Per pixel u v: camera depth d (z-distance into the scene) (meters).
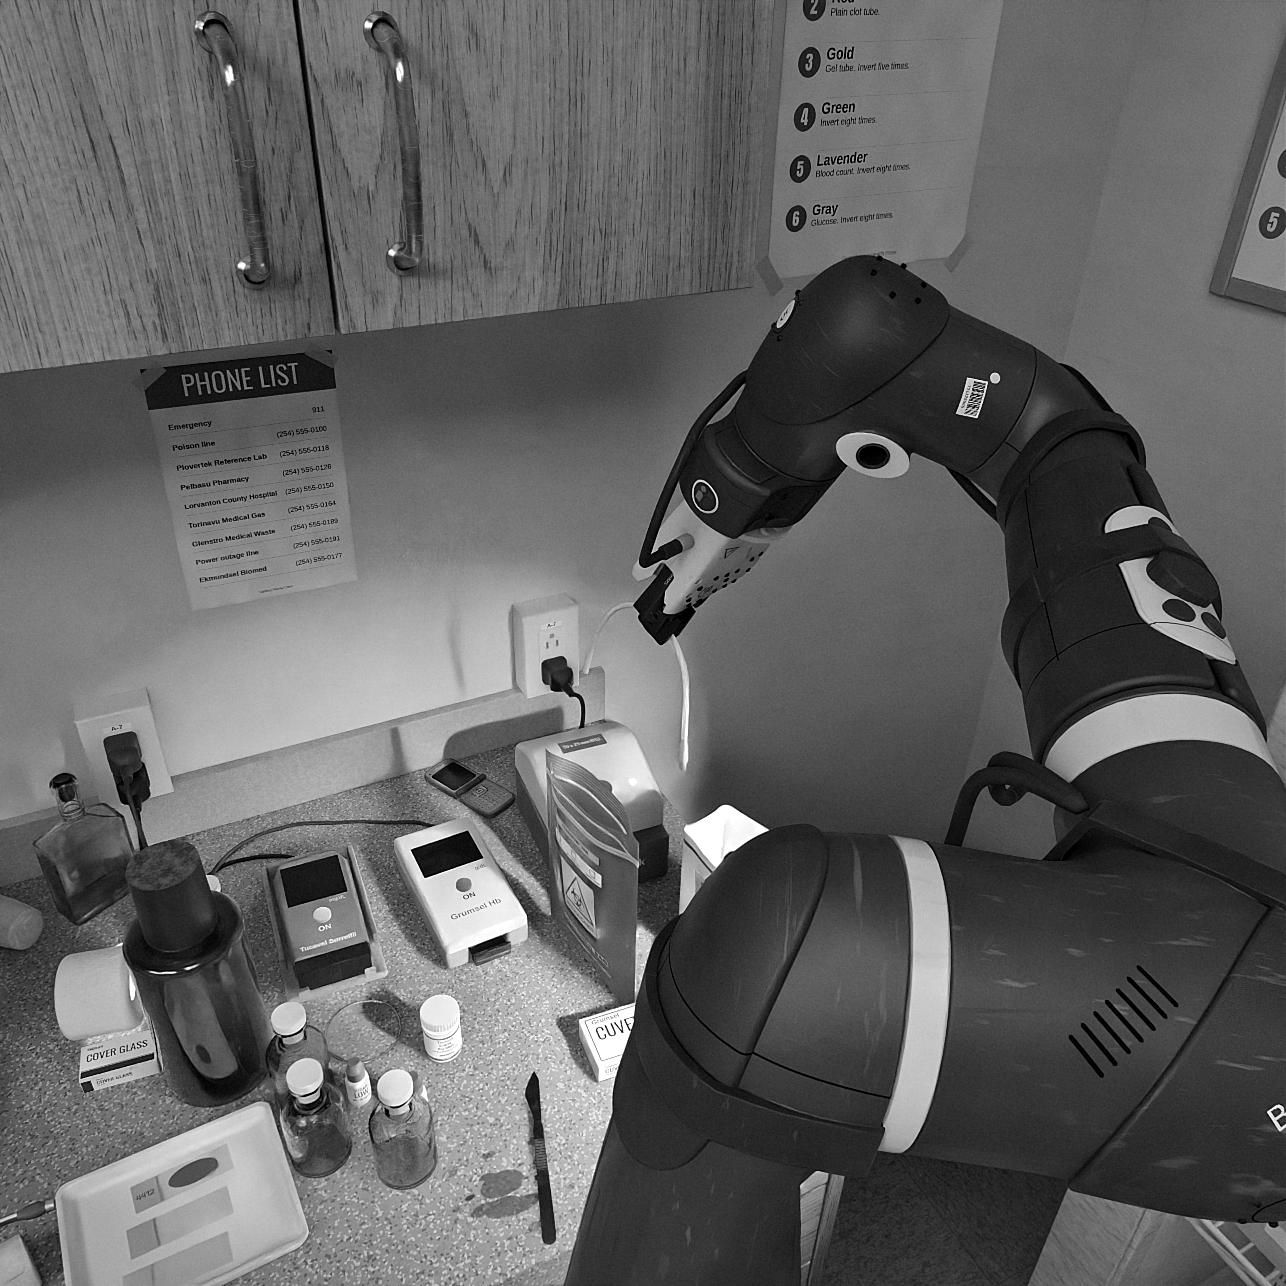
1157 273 1.317
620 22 0.686
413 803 1.251
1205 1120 0.317
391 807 1.244
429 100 0.659
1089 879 0.360
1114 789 0.416
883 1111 0.329
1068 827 0.431
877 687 1.642
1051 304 1.415
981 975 0.327
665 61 0.711
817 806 1.721
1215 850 0.369
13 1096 0.923
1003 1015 0.323
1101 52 1.254
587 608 1.316
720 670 1.472
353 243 0.679
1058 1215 0.859
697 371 1.220
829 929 0.334
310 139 0.640
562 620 1.261
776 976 0.331
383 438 1.092
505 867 1.165
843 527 1.444
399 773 1.288
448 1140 0.896
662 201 0.758
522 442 1.165
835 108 1.136
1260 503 1.264
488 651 1.281
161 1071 0.946
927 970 0.327
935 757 1.801
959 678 1.724
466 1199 0.853
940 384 0.608
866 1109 0.329
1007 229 1.320
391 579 1.175
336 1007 1.007
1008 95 1.226
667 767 1.519
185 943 0.834
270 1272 0.804
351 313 0.700
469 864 1.104
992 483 0.648
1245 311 1.228
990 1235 1.752
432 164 0.678
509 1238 0.828
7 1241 0.781
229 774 1.183
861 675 1.611
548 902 1.123
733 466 0.666
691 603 0.799
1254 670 1.321
